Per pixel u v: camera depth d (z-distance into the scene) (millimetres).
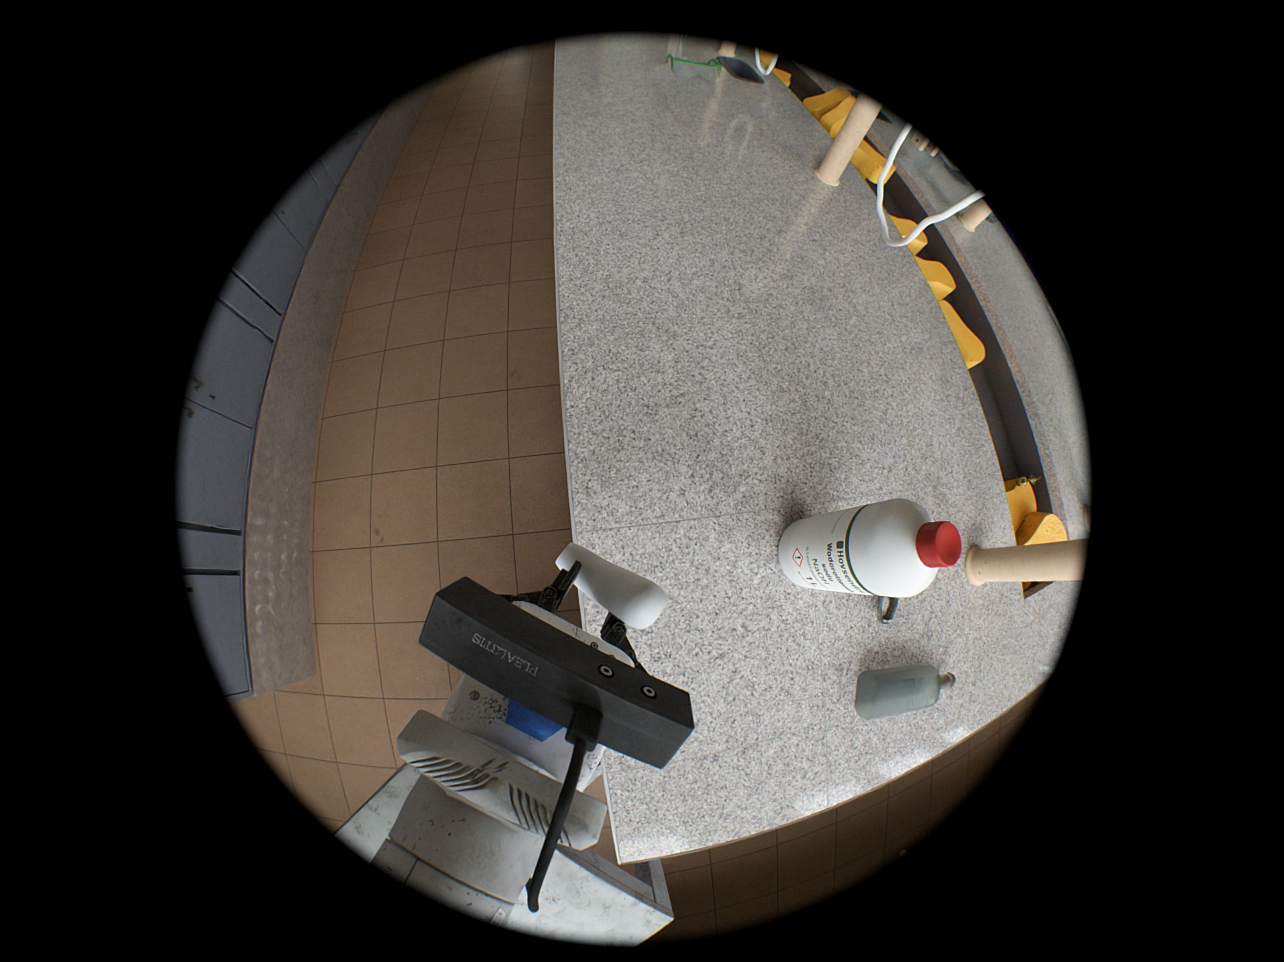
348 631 1110
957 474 486
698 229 538
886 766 376
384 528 1210
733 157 609
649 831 340
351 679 1071
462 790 101
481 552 1230
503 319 1440
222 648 669
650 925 332
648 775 357
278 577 969
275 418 1011
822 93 889
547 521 1277
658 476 435
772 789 362
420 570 1193
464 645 132
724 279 515
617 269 500
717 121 649
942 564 220
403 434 1293
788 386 482
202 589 644
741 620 407
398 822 109
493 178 1656
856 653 409
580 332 469
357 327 1377
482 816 114
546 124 1832
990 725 1233
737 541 427
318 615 1106
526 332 1435
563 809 85
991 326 633
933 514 464
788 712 386
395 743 1038
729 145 622
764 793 360
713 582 414
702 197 561
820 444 467
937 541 222
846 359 506
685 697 147
